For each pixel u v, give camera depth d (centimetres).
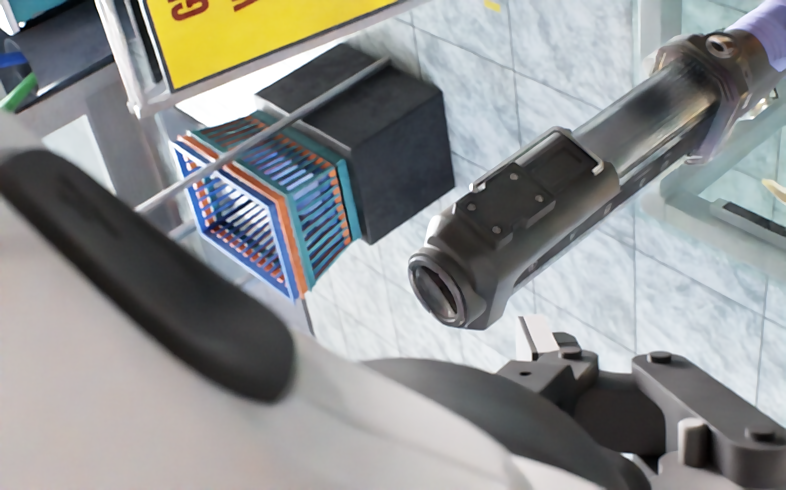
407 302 360.4
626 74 228.5
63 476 8.5
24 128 10.7
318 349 11.0
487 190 47.5
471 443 10.4
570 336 28.4
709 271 241.2
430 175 291.9
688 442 20.5
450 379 15.7
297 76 296.5
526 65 251.4
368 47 297.5
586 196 48.7
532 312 305.3
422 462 9.4
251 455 8.2
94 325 8.5
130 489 8.4
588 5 226.3
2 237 8.7
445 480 9.2
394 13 242.9
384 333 386.8
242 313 10.4
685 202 90.5
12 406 8.6
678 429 21.9
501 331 323.9
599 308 280.0
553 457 14.0
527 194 47.6
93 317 8.5
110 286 8.8
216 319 10.1
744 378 251.3
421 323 360.8
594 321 284.8
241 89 370.5
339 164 271.7
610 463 16.4
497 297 47.9
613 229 258.9
